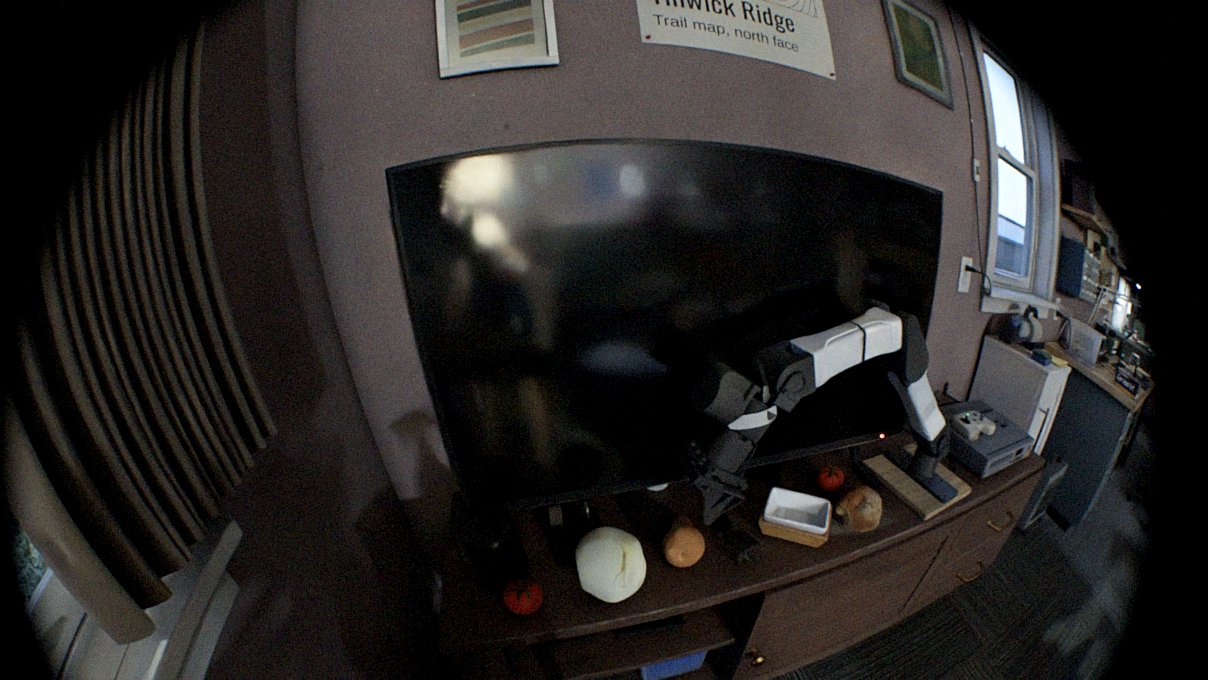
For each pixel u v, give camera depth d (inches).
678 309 22.58
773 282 22.48
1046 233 31.92
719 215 19.96
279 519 17.69
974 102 20.95
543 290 20.84
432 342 21.21
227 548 10.96
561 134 23.47
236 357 10.97
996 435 29.44
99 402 4.89
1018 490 28.10
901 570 27.95
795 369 19.50
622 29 19.31
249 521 15.16
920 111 22.82
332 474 24.56
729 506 23.90
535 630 22.50
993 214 28.67
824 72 21.39
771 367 20.26
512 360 22.59
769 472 32.68
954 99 21.29
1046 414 29.99
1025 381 32.50
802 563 24.46
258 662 12.99
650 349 23.63
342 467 26.21
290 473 19.51
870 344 19.96
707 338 23.82
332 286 26.00
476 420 24.12
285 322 20.17
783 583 24.20
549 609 23.72
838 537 25.81
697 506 25.98
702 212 19.77
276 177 17.62
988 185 27.06
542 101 21.95
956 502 26.30
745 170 18.68
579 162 17.58
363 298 27.02
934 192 19.80
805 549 25.41
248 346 16.43
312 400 23.07
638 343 23.31
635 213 19.39
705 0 17.81
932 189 19.67
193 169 7.18
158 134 4.90
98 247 4.22
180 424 7.82
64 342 3.61
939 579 32.01
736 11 18.35
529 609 22.74
